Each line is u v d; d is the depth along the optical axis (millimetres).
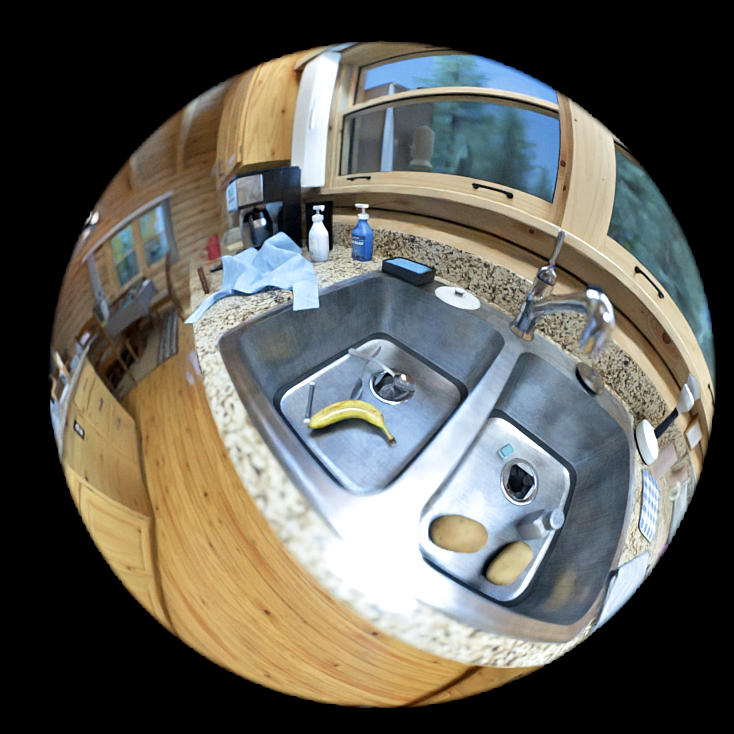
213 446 992
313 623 419
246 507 800
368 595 106
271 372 418
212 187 1640
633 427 219
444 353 513
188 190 1311
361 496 170
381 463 378
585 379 283
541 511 254
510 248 392
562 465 359
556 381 327
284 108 273
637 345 220
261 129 323
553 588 122
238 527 711
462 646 53
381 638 387
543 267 277
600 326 132
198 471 855
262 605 426
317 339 476
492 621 70
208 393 228
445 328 475
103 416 382
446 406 479
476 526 254
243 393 231
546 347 363
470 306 426
